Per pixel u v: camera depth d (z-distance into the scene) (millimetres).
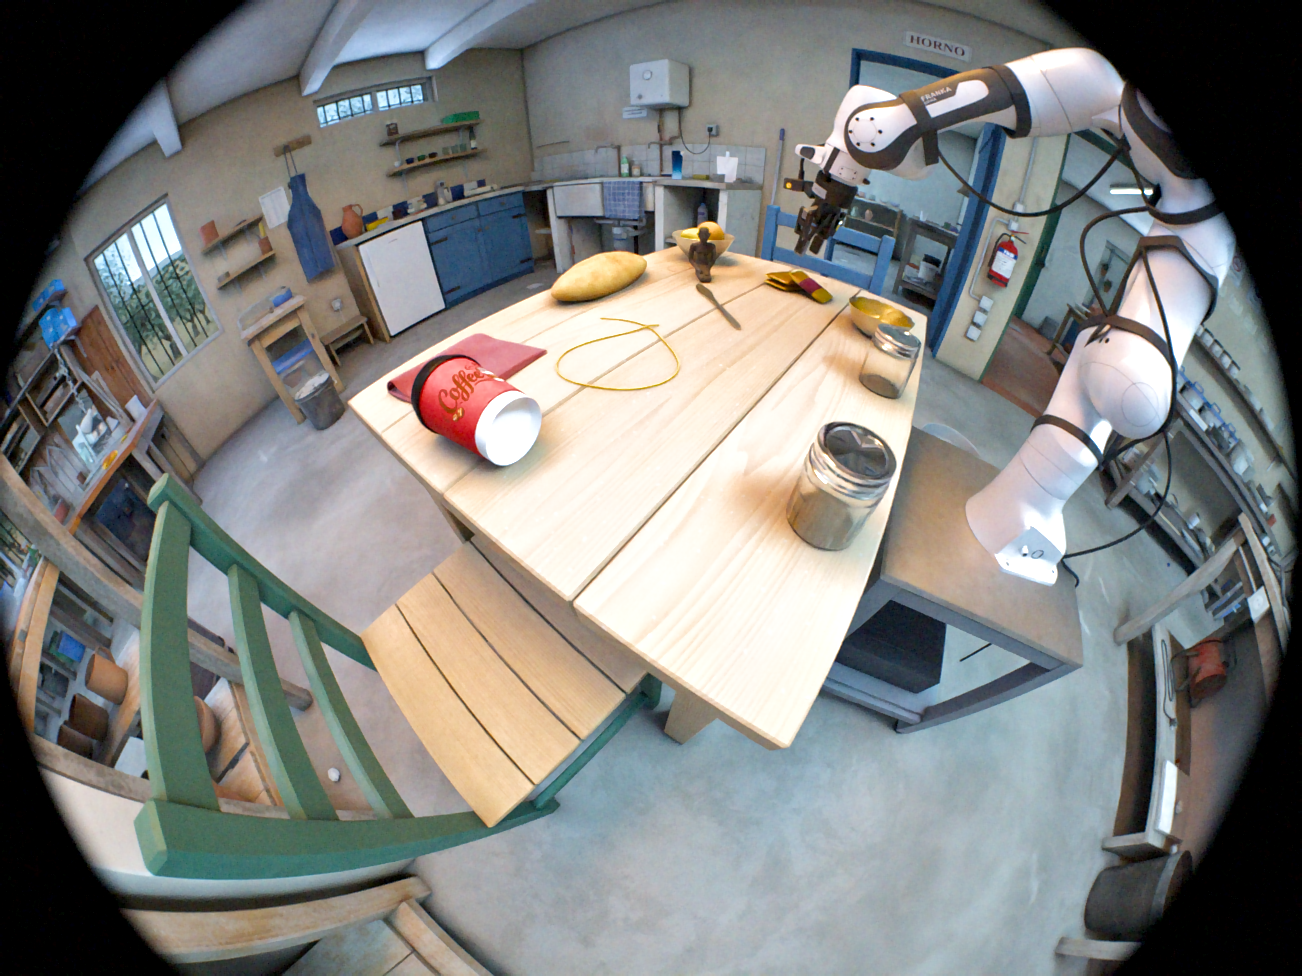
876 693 723
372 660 505
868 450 231
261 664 227
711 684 217
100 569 209
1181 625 640
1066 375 276
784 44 1023
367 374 2062
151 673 88
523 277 3048
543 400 401
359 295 2134
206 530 236
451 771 410
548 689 492
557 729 457
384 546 1187
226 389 1669
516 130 2342
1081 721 628
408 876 556
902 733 772
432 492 353
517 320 557
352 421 1712
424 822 267
